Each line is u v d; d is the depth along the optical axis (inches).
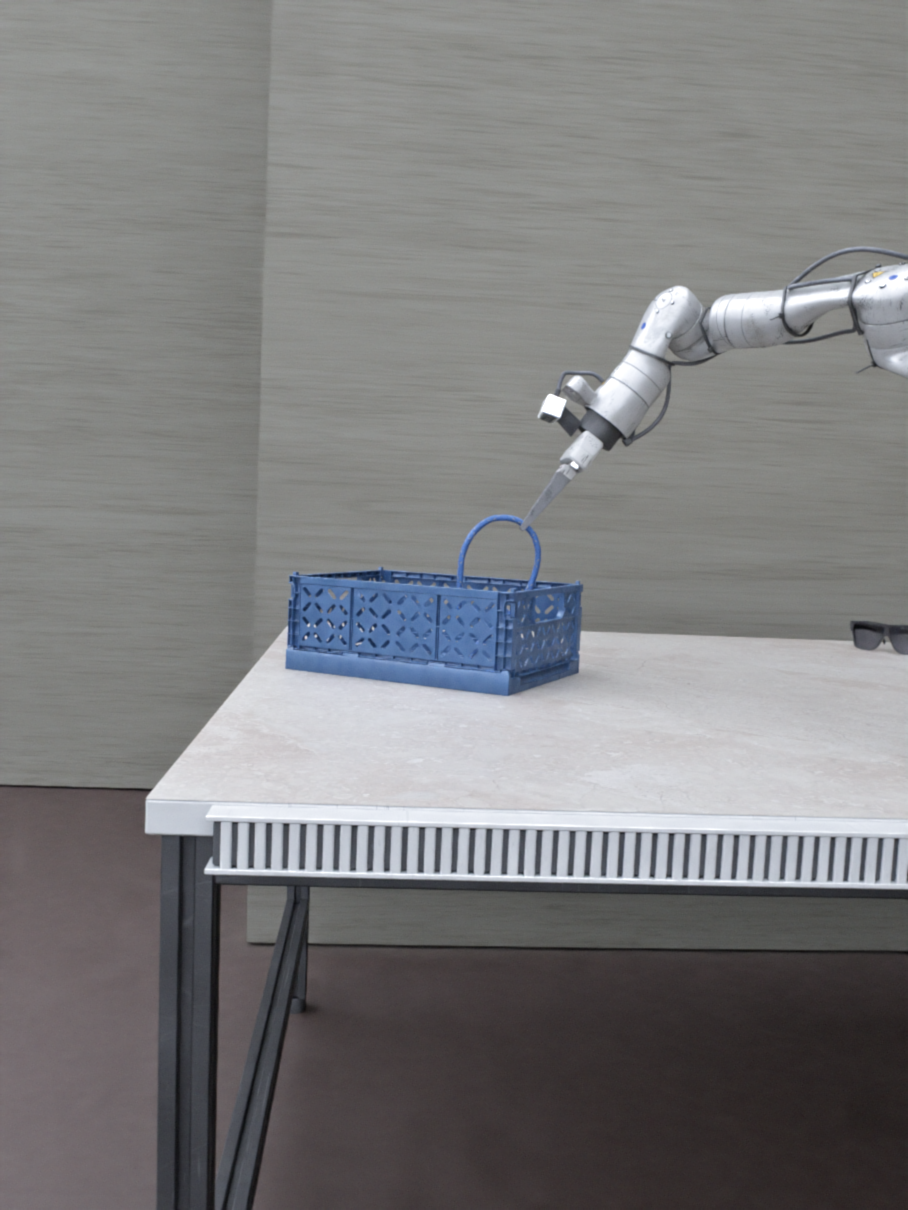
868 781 39.57
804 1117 73.12
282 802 33.59
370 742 42.57
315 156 91.58
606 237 93.82
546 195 93.15
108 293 140.65
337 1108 71.95
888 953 101.93
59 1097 71.65
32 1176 63.15
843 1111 74.04
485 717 48.66
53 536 143.08
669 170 93.63
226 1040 80.36
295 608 59.52
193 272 141.11
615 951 99.95
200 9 138.09
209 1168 35.14
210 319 141.81
